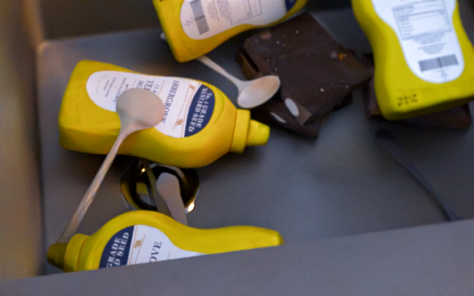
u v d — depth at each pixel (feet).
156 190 1.949
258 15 2.110
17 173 1.655
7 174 1.510
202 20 2.070
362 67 2.104
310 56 2.125
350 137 2.144
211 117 1.954
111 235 1.721
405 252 0.924
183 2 2.024
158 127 1.933
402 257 0.920
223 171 2.081
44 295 0.894
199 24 2.076
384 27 1.993
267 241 1.621
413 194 2.035
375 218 1.994
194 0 2.029
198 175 2.074
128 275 0.908
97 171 2.083
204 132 1.932
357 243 0.931
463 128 2.138
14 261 1.456
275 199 2.029
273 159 2.103
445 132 2.152
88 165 2.095
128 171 2.077
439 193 2.037
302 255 0.922
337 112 2.195
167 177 1.848
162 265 0.916
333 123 2.173
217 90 2.043
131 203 2.019
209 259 0.920
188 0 2.025
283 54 2.128
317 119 2.070
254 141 2.014
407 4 1.993
